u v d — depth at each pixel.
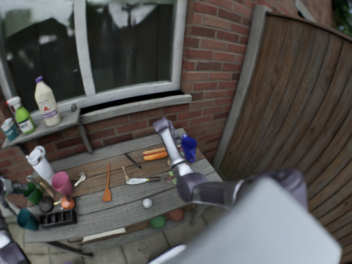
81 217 0.532
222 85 1.036
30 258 0.613
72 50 1.379
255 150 1.137
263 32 0.726
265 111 0.947
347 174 0.416
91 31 1.350
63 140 0.728
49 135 0.655
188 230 1.270
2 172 0.527
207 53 0.807
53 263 0.712
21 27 0.298
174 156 0.559
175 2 0.604
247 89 1.040
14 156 0.557
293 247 0.090
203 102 1.066
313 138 0.635
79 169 0.737
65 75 1.536
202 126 1.240
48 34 1.035
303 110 0.661
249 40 0.829
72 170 0.722
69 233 0.455
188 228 1.287
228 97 1.150
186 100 0.942
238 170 1.388
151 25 1.663
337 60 0.360
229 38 0.785
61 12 0.403
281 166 0.901
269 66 0.804
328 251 0.070
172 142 0.593
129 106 0.788
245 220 0.120
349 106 0.372
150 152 0.835
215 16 0.648
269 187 0.150
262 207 0.130
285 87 0.745
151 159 0.827
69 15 1.038
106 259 0.938
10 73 0.425
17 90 0.531
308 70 0.551
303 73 0.593
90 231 0.493
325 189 0.561
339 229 0.406
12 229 0.728
